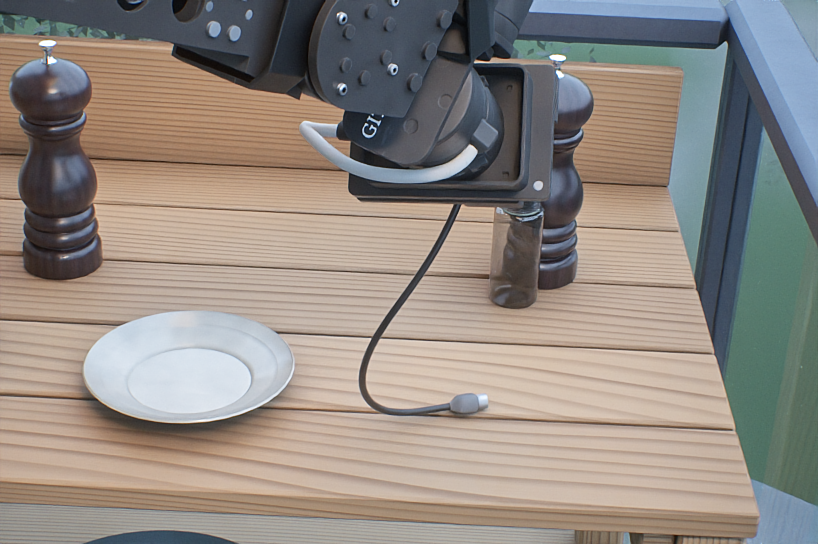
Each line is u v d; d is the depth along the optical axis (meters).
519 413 0.955
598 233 1.177
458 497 0.876
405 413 0.932
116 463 0.891
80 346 1.001
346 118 0.702
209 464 0.894
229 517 1.430
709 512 0.876
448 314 1.059
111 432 0.918
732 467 0.914
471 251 1.142
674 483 0.898
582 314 1.067
